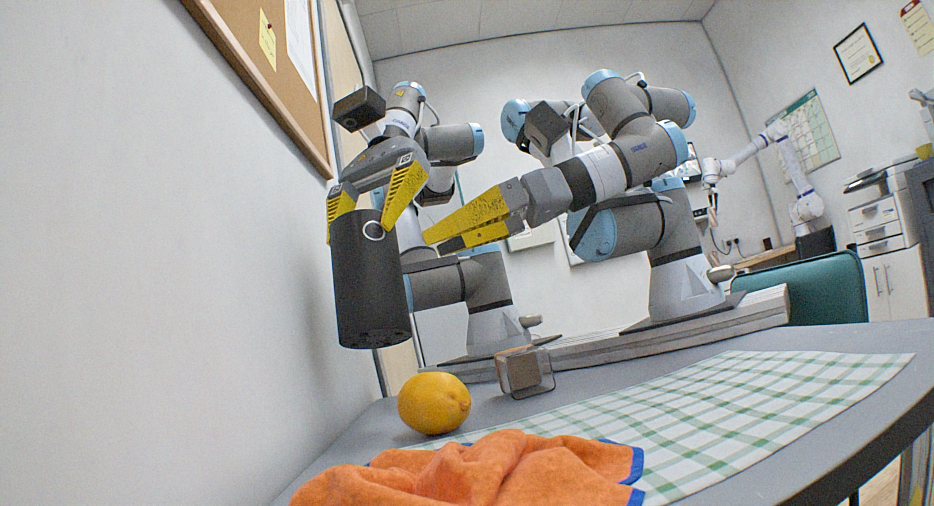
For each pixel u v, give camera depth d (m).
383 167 0.674
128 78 0.265
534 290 3.323
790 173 2.847
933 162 1.356
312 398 0.559
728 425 0.280
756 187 3.506
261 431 0.384
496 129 3.510
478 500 0.223
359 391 0.830
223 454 0.302
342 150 1.190
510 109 0.783
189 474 0.247
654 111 0.609
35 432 0.128
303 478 0.401
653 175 0.562
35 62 0.159
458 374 0.915
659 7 3.486
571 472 0.242
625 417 0.390
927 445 0.209
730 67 3.558
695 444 0.270
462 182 3.436
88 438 0.165
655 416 0.364
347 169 0.700
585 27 3.692
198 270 0.346
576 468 0.244
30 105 0.158
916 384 0.182
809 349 0.377
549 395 0.591
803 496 0.157
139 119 0.280
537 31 3.647
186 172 0.352
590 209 0.632
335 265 0.569
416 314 2.444
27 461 0.116
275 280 0.535
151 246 0.279
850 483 0.157
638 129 0.558
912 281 1.610
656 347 0.663
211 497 0.262
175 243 0.315
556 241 3.384
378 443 0.516
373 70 3.564
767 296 0.582
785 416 0.249
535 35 3.660
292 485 0.380
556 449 0.260
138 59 0.279
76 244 0.195
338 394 0.685
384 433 0.569
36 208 0.162
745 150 3.010
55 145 0.181
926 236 1.477
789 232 3.296
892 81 1.839
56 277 0.173
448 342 2.426
